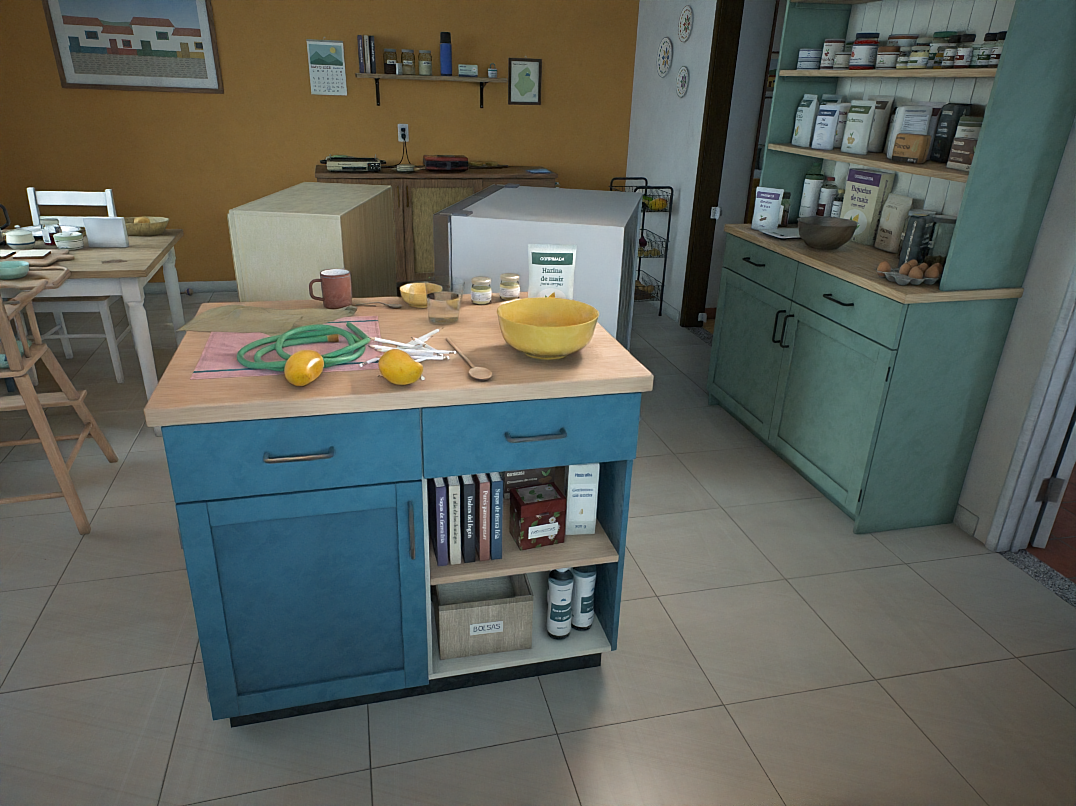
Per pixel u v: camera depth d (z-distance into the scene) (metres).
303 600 1.712
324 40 4.996
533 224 2.773
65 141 4.889
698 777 1.786
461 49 5.219
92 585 2.378
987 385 2.626
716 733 1.905
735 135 4.731
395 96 5.233
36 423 2.533
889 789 1.778
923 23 2.822
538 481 2.143
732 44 4.351
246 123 5.083
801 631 2.265
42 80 4.740
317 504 1.618
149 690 1.990
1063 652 2.229
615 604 1.956
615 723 1.925
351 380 1.602
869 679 2.096
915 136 2.590
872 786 1.784
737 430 3.546
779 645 2.206
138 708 1.936
